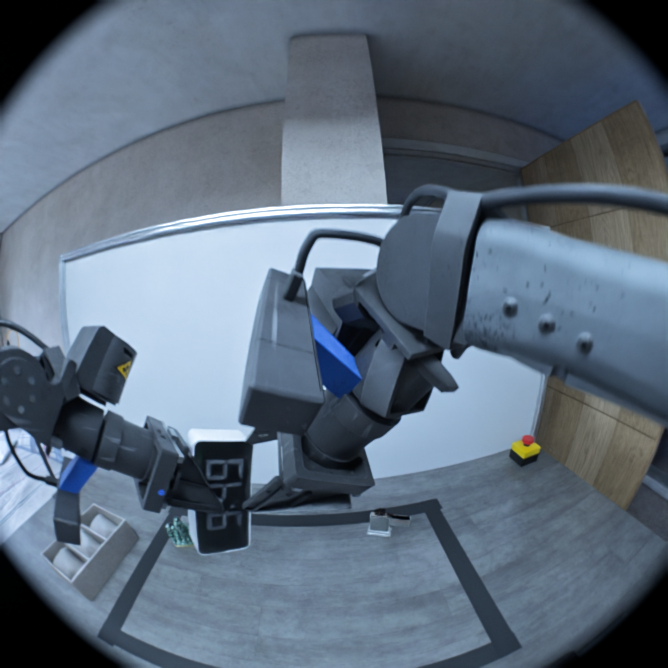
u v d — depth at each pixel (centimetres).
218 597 24.7
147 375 55.5
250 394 8.7
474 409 63.8
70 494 11.2
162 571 26.4
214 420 58.3
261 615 22.8
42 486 39.6
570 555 23.2
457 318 10.9
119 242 49.2
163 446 18.2
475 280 9.0
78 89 38.4
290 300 15.2
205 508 22.0
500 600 20.9
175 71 61.2
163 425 24.1
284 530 45.0
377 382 15.4
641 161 34.4
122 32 25.0
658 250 38.9
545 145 106.9
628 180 43.8
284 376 9.7
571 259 6.0
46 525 20.0
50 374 11.8
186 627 16.0
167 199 108.5
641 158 33.8
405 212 17.0
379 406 15.1
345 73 62.5
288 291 14.9
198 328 55.5
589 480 65.1
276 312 13.5
